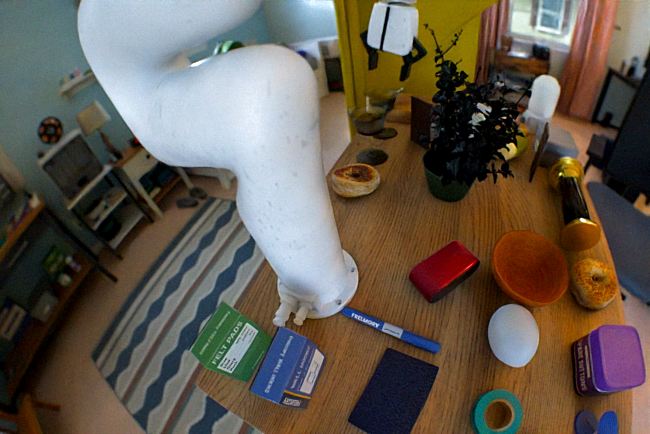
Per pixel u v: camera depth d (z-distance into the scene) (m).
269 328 0.330
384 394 0.246
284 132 0.149
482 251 0.363
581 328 0.245
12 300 0.829
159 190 1.798
